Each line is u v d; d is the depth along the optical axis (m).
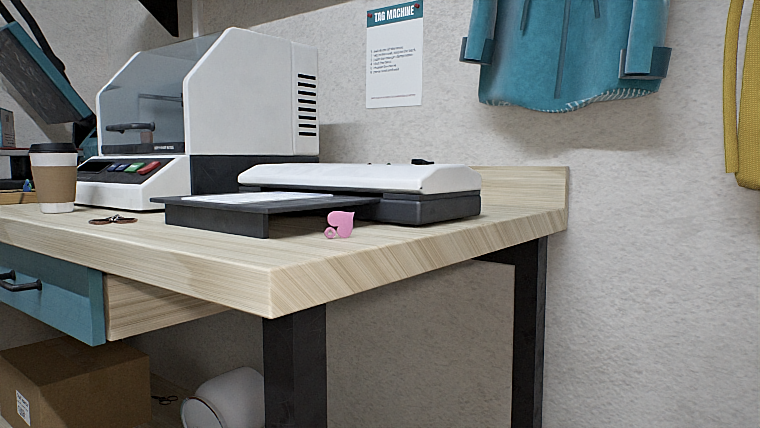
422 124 1.080
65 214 0.794
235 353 1.559
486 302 1.021
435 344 1.105
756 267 0.747
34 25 1.468
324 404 0.477
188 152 0.847
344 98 1.207
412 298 1.133
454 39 1.018
